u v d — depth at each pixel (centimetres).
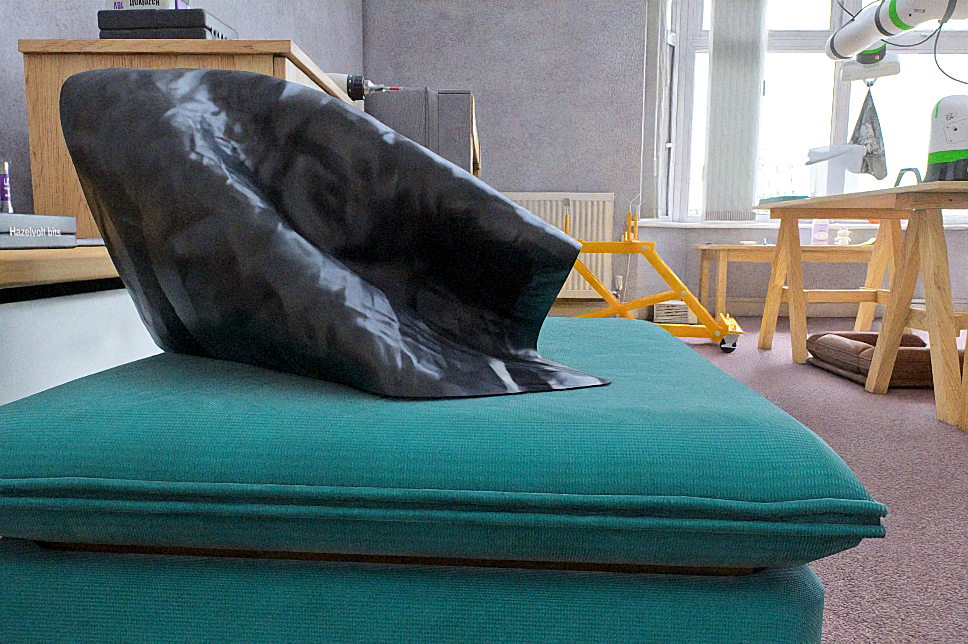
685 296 298.6
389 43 374.9
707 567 28.9
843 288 427.0
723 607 26.3
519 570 28.0
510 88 376.9
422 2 372.1
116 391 31.0
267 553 30.2
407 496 25.8
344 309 31.3
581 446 26.4
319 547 27.7
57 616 28.2
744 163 417.8
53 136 95.9
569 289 380.3
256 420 27.9
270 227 32.5
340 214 37.4
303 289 31.5
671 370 37.6
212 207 32.2
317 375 32.8
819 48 421.2
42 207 97.1
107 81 34.5
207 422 27.9
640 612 26.4
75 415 28.4
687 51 422.5
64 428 27.8
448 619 27.0
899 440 161.0
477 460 26.2
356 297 32.2
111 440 27.3
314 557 30.1
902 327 201.9
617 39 373.0
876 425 174.1
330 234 37.7
